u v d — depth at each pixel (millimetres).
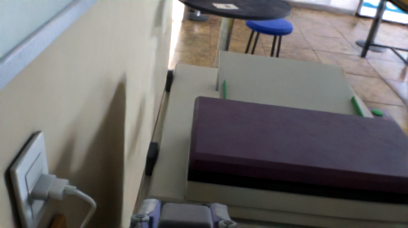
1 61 321
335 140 629
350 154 598
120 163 1138
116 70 893
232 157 551
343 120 695
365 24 5768
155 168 656
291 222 614
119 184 1175
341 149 608
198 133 594
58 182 443
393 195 577
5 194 383
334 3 6061
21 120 403
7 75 331
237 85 836
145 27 1319
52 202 543
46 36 410
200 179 569
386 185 563
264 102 796
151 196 596
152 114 2052
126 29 958
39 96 446
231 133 606
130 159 1362
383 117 1072
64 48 512
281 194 580
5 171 378
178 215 152
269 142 598
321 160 573
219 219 238
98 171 836
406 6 3446
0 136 358
